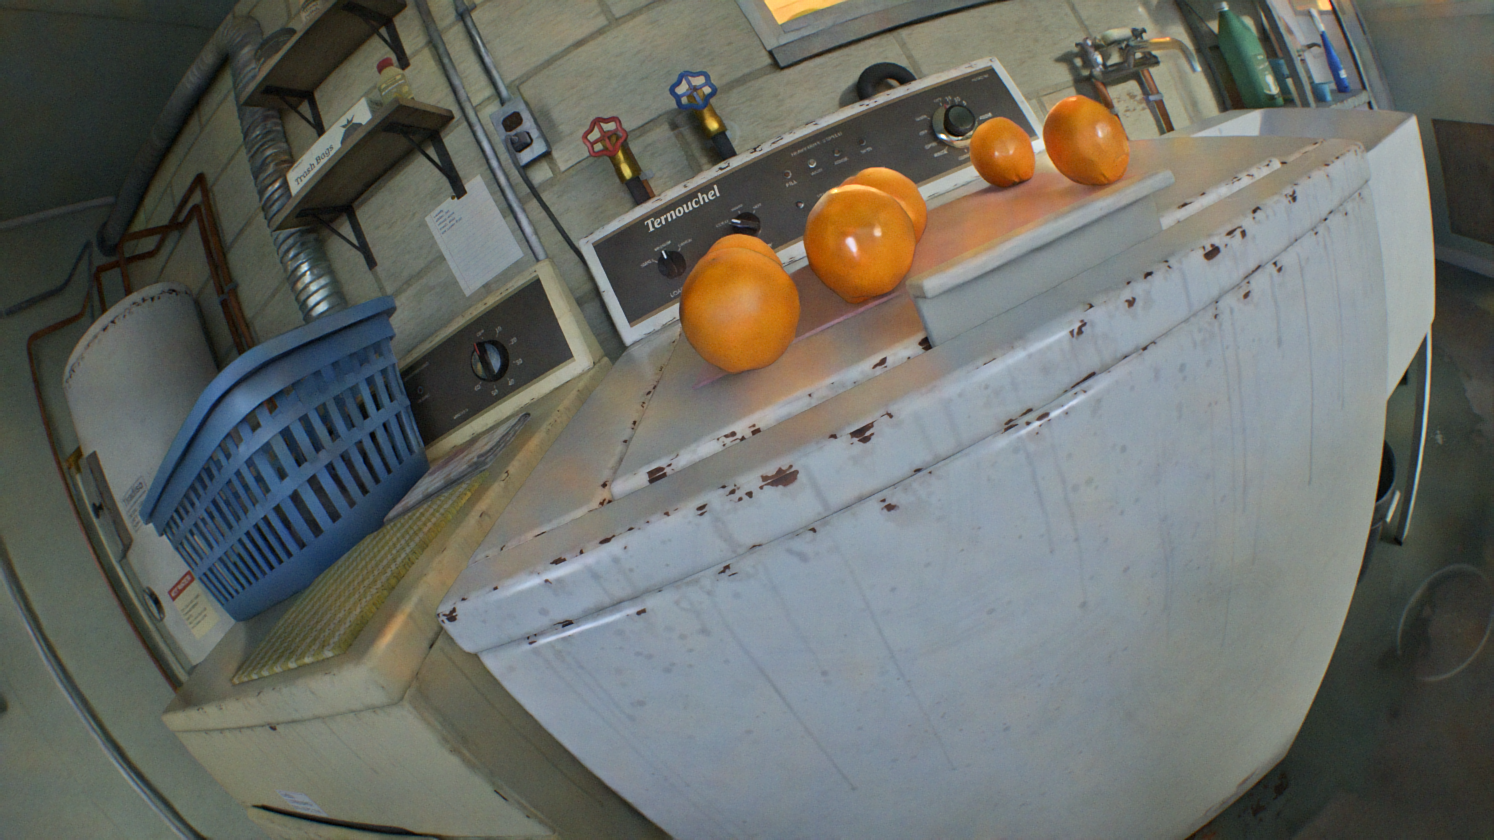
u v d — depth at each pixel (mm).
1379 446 237
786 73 840
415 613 288
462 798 269
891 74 790
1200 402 223
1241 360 217
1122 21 764
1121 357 214
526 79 833
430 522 416
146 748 450
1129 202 209
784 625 254
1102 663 272
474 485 461
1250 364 217
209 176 823
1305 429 229
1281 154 230
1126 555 248
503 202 898
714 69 837
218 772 342
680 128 869
